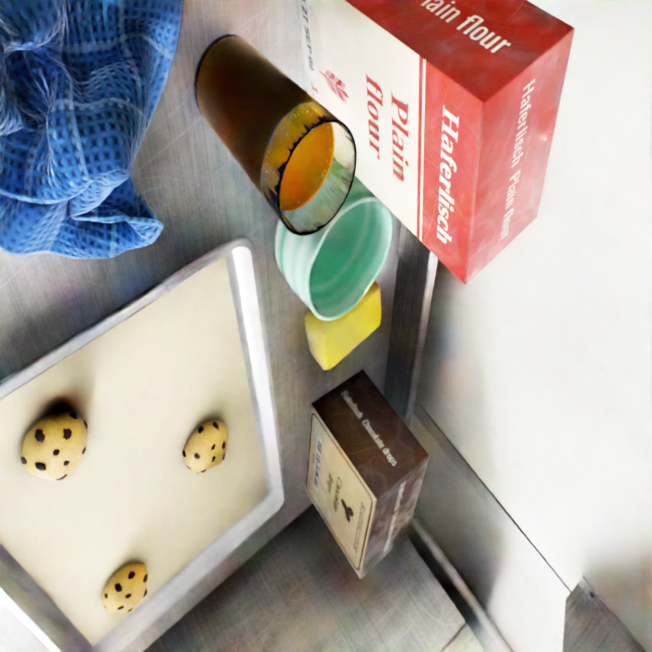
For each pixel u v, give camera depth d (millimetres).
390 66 383
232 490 753
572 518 710
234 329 596
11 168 360
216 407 642
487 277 685
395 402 893
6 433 472
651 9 426
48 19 323
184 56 417
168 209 473
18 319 433
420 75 360
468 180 366
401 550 955
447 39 357
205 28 417
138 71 376
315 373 754
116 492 600
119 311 466
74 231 420
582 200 535
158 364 548
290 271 535
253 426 711
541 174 417
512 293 658
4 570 547
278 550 952
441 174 389
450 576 1018
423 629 885
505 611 937
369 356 829
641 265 507
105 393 522
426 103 368
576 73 495
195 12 406
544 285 612
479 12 368
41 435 476
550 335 631
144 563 702
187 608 844
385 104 409
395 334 818
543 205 576
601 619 718
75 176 354
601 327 569
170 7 385
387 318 809
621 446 602
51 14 324
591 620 717
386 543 823
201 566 784
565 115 518
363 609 901
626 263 519
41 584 594
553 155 544
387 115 413
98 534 615
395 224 705
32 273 422
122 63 374
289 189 401
